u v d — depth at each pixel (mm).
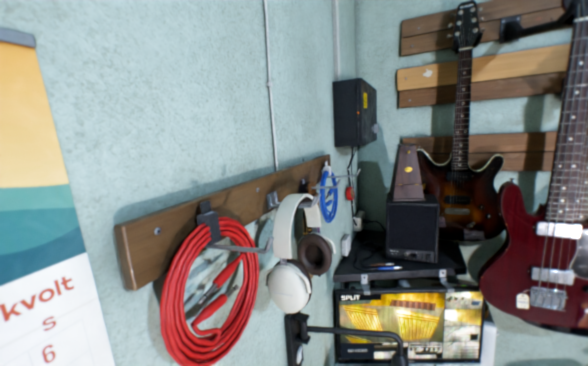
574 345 1122
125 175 279
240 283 468
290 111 634
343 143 954
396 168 1047
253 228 501
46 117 218
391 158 1288
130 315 288
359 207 1405
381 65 1225
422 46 1126
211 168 395
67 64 231
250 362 503
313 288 807
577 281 755
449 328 963
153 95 306
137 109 289
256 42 496
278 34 571
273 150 564
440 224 1145
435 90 1137
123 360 282
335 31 921
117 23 268
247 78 472
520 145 1051
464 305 942
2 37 192
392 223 1050
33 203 212
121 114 274
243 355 481
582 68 662
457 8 1003
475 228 1093
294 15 641
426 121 1192
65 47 229
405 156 1020
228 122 428
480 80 1065
